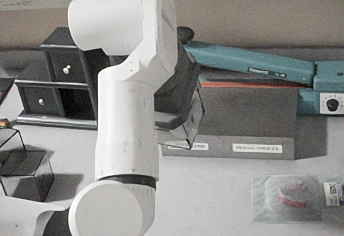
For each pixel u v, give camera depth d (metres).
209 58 1.343
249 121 1.283
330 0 1.427
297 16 1.469
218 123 1.291
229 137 1.255
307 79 1.324
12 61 1.706
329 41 1.491
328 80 1.299
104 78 0.706
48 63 1.373
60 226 0.609
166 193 1.228
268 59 1.337
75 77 1.376
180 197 1.213
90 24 0.734
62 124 1.448
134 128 0.680
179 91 0.869
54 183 1.297
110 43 0.749
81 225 0.604
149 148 0.680
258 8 1.478
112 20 0.725
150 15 0.704
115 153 0.668
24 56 1.687
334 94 1.313
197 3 1.503
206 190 1.220
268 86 1.378
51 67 1.378
